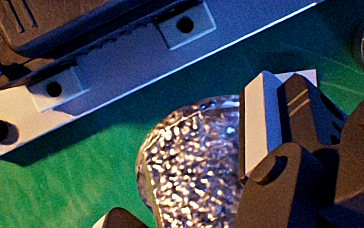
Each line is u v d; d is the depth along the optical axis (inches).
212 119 5.60
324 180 3.50
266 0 10.55
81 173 11.64
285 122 4.44
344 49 11.04
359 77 11.09
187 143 5.55
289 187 3.33
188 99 11.33
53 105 10.39
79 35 9.42
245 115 4.68
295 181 3.32
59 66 10.83
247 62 11.18
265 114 4.40
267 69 11.17
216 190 5.13
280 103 4.74
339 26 10.99
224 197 5.07
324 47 11.06
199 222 5.00
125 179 11.60
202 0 10.62
